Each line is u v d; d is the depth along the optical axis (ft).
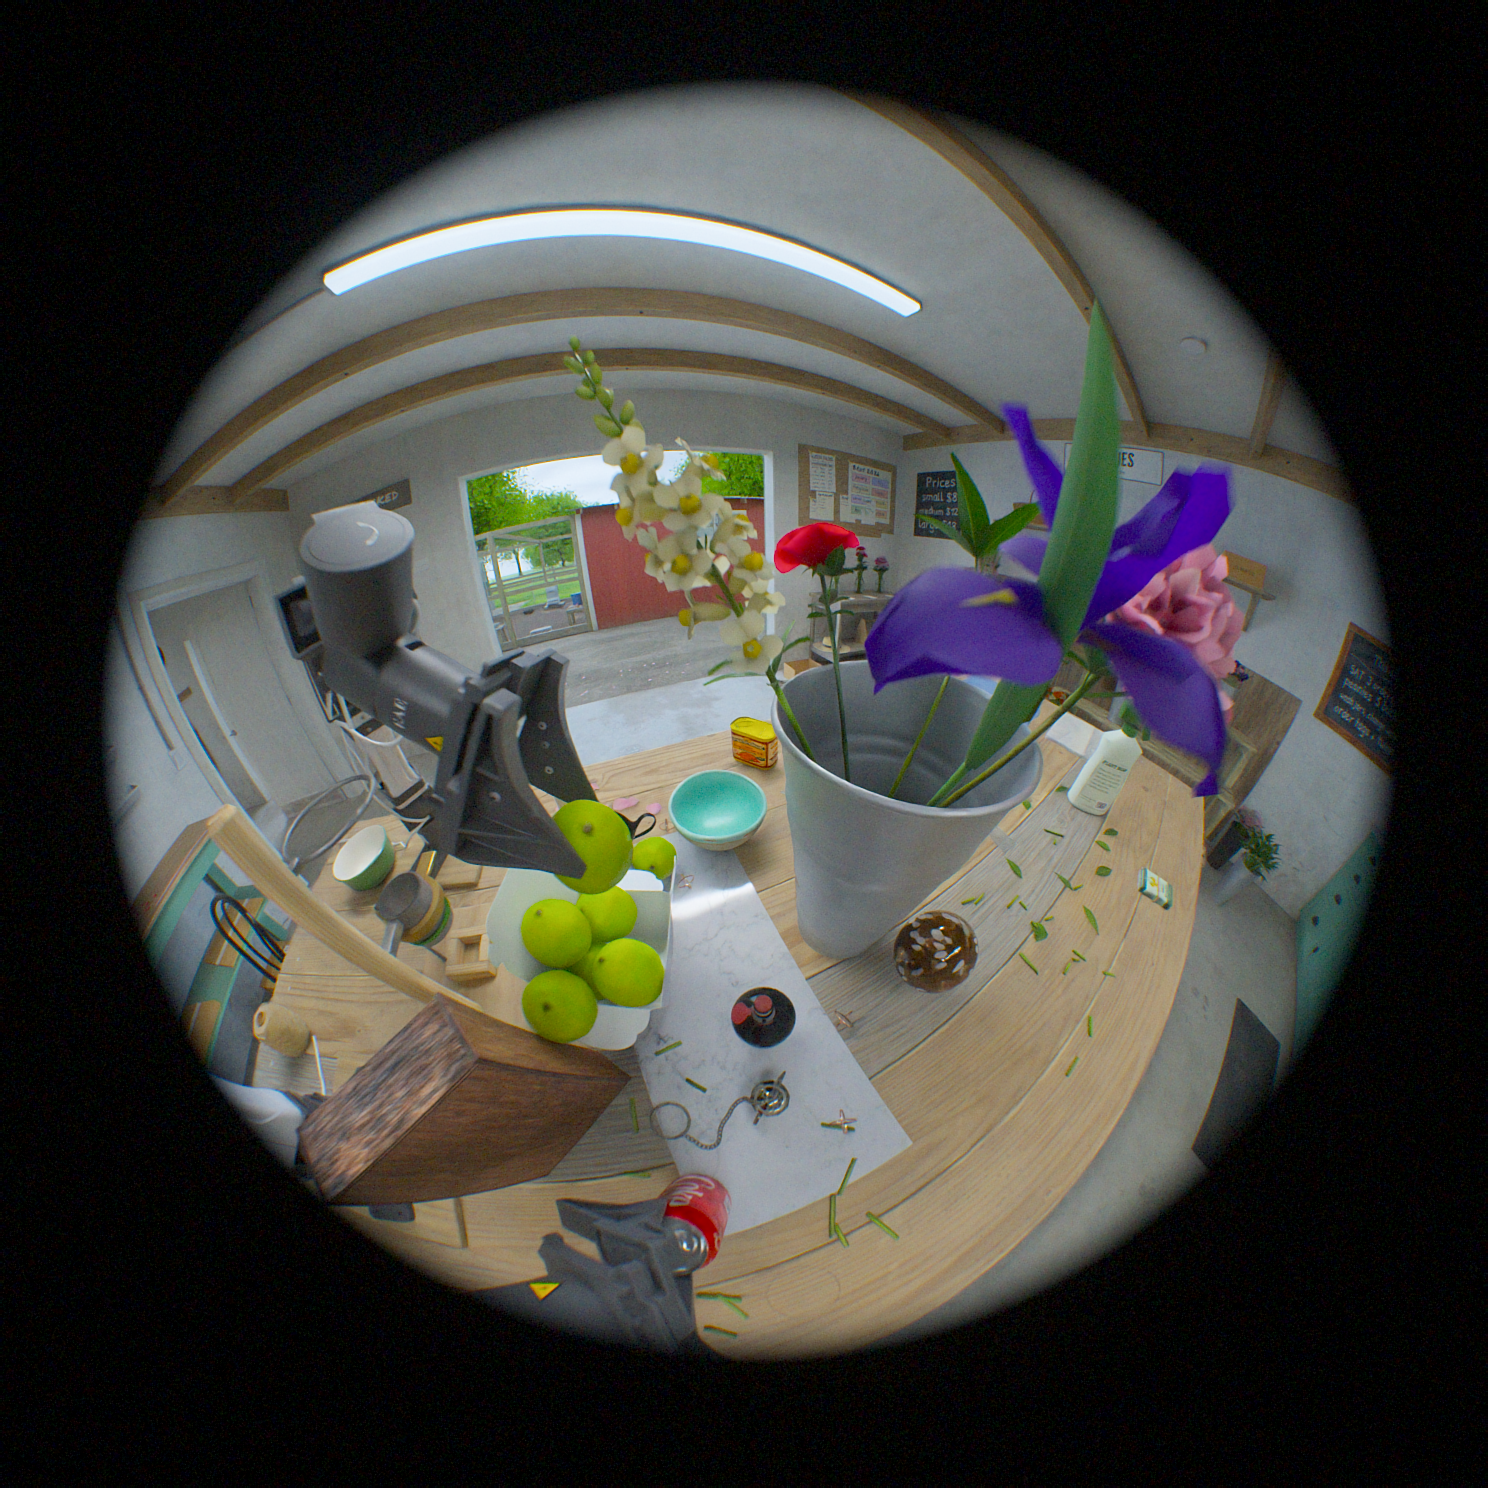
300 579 0.251
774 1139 0.522
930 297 1.959
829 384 5.319
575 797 0.746
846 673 0.976
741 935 1.221
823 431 7.664
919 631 0.187
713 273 1.968
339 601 0.225
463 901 1.210
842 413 7.383
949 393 4.540
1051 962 0.869
